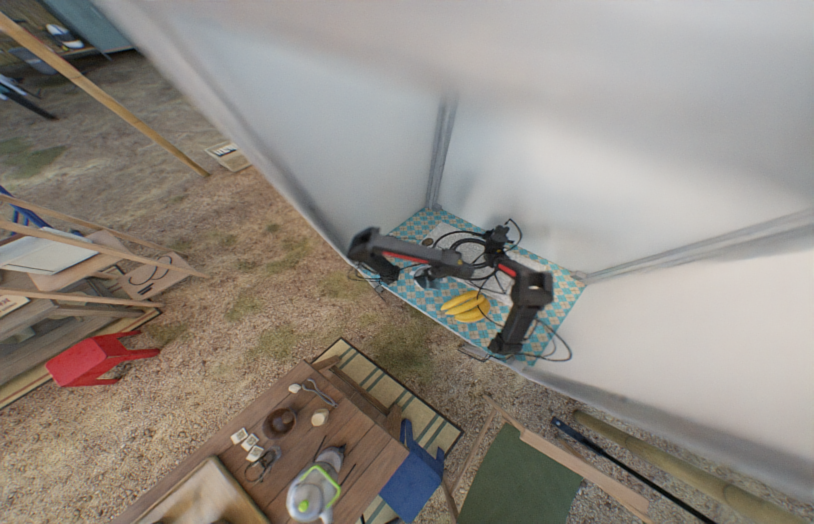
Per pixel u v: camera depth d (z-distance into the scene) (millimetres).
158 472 1111
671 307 490
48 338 1326
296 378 910
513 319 579
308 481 618
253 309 1554
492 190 785
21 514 1029
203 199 2098
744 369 314
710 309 419
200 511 706
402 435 1099
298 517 577
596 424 1115
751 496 625
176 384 1310
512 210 812
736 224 466
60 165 2315
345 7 83
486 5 56
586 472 764
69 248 1077
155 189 2156
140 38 201
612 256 726
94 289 1500
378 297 1617
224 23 118
